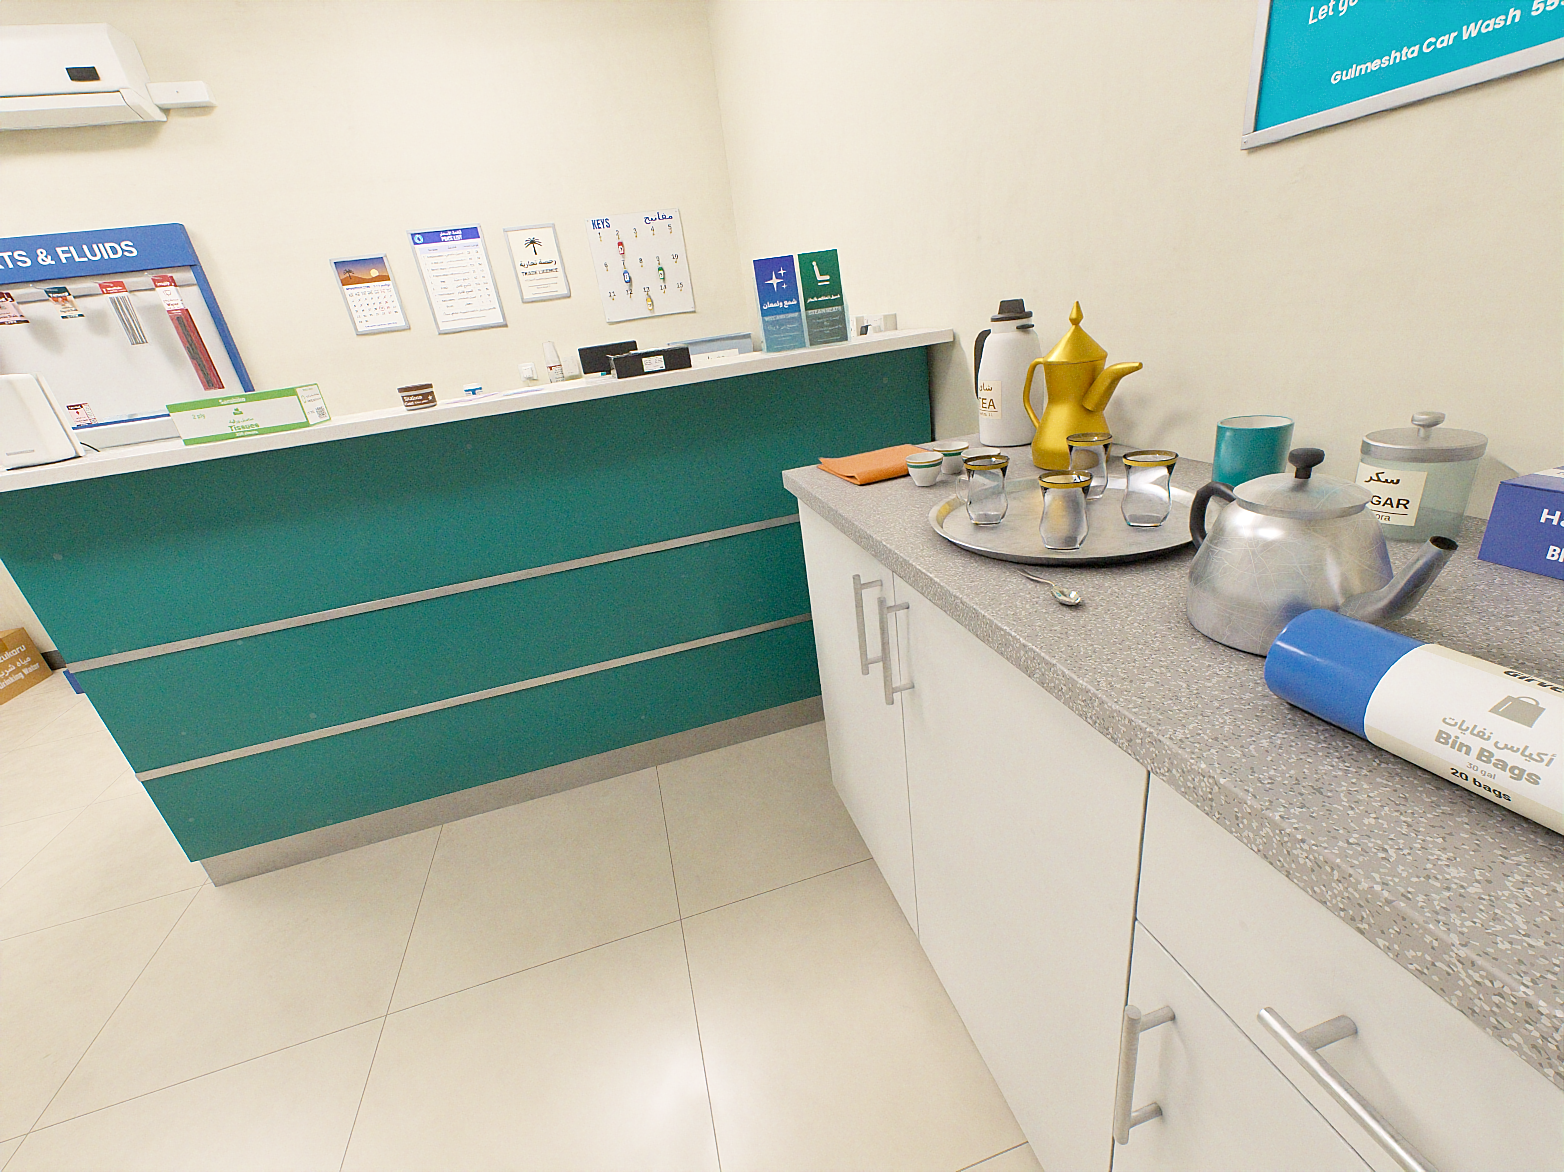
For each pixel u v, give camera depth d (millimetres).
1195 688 504
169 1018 1415
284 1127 1179
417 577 1615
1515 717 346
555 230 3270
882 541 890
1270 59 813
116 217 2856
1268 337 893
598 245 3337
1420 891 331
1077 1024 716
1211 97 898
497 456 1569
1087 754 588
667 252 3428
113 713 1545
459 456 1548
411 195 3087
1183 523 798
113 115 2653
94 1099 1276
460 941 1494
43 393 1352
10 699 3093
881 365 1735
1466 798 379
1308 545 493
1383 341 767
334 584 1572
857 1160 1021
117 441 1597
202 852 1709
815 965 1325
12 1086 1324
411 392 1433
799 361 1558
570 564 1697
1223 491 600
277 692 1622
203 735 1612
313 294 3118
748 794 1816
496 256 3253
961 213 1508
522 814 1864
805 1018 1230
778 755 1956
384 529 1560
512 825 1828
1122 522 827
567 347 3470
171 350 3027
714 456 1703
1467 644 511
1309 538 493
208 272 2994
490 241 3226
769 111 2595
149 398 3066
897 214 1793
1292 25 782
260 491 1469
